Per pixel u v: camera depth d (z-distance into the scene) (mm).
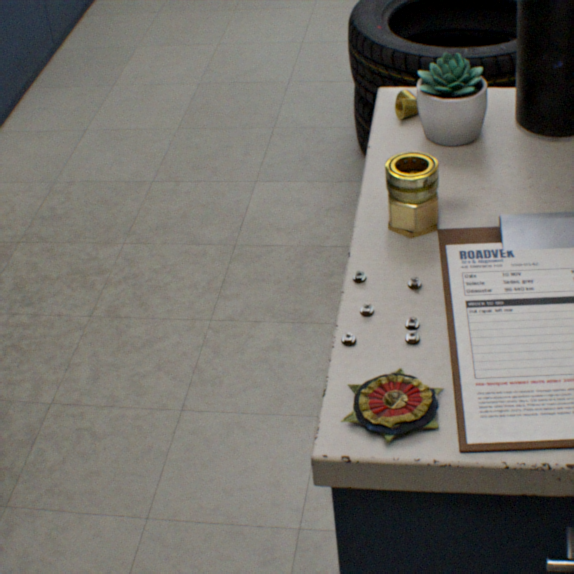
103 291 2673
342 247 2727
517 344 956
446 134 1228
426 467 864
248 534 2021
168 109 3409
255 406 2298
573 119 1212
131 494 2127
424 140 1259
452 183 1181
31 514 2105
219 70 3600
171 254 2771
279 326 2503
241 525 2040
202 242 2801
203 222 2875
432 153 1234
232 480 2135
